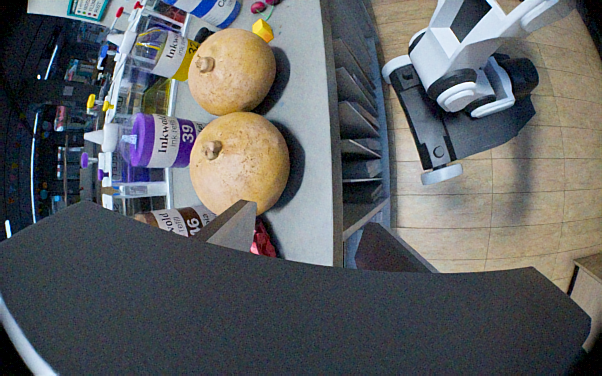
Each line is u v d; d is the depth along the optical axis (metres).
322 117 0.231
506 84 0.464
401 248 0.060
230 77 0.197
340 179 0.251
